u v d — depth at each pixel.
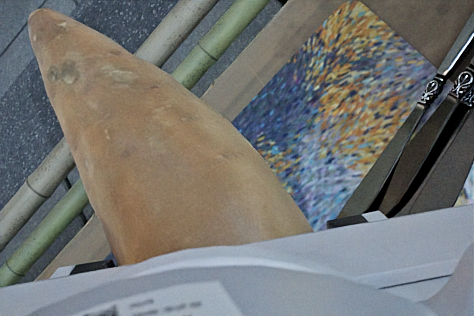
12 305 0.136
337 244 0.138
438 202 0.274
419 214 0.149
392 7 0.328
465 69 0.294
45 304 0.133
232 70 0.376
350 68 0.329
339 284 0.061
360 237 0.140
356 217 0.198
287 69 0.352
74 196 0.970
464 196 0.275
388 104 0.310
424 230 0.138
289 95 0.345
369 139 0.309
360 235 0.142
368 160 0.306
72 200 0.971
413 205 0.280
